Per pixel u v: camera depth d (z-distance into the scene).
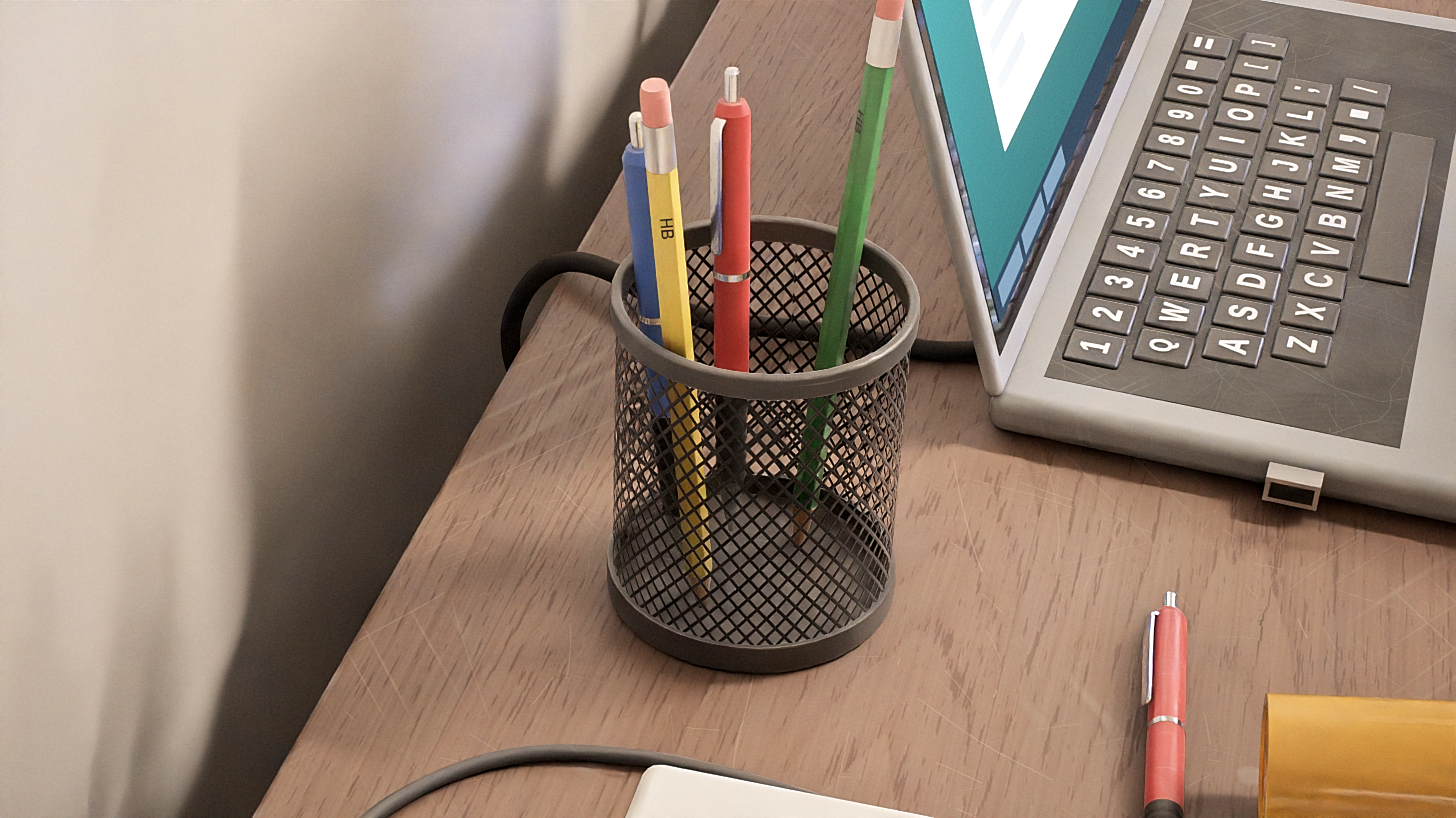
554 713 0.685
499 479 0.770
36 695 0.656
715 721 0.684
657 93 0.606
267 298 0.771
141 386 0.689
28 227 0.608
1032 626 0.722
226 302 0.739
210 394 0.739
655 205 0.627
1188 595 0.736
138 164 0.664
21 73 0.592
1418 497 0.761
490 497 0.763
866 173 0.683
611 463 0.779
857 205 0.688
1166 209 0.884
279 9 0.742
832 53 1.010
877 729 0.684
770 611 0.719
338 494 0.867
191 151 0.696
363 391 0.874
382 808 0.647
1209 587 0.739
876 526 0.741
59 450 0.645
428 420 0.955
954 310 0.858
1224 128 0.936
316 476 0.841
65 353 0.639
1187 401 0.789
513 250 1.032
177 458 0.722
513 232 1.027
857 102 0.977
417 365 0.930
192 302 0.714
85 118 0.629
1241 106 0.948
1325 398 0.793
